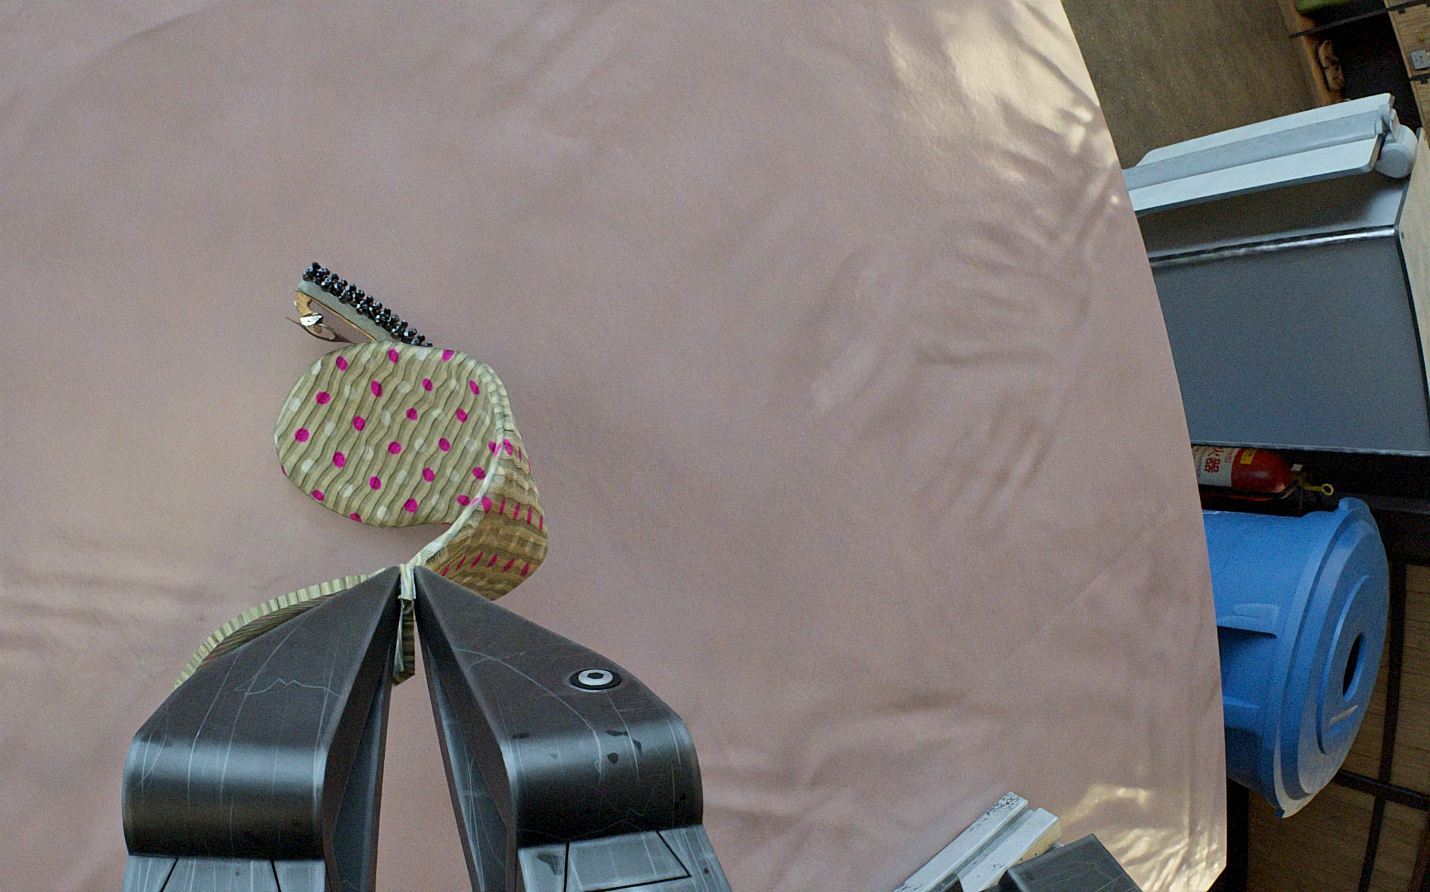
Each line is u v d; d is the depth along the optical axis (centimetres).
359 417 24.0
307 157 23.5
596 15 27.4
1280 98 226.0
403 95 24.7
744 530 30.9
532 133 26.7
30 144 19.2
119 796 21.1
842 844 33.8
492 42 25.9
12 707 19.4
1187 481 44.7
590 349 28.0
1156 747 45.2
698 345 29.7
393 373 23.4
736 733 31.1
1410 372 87.6
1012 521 37.3
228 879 5.2
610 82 27.8
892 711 34.6
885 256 33.3
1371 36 220.0
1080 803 41.8
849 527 33.0
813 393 32.0
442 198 25.5
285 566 23.8
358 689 8.1
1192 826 49.2
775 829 32.2
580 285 27.7
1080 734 41.1
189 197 21.9
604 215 28.0
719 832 31.0
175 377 22.0
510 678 8.3
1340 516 102.8
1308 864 192.2
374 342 23.1
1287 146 97.6
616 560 28.7
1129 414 41.4
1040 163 37.7
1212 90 200.9
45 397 20.1
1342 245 87.6
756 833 31.8
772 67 30.7
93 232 20.5
